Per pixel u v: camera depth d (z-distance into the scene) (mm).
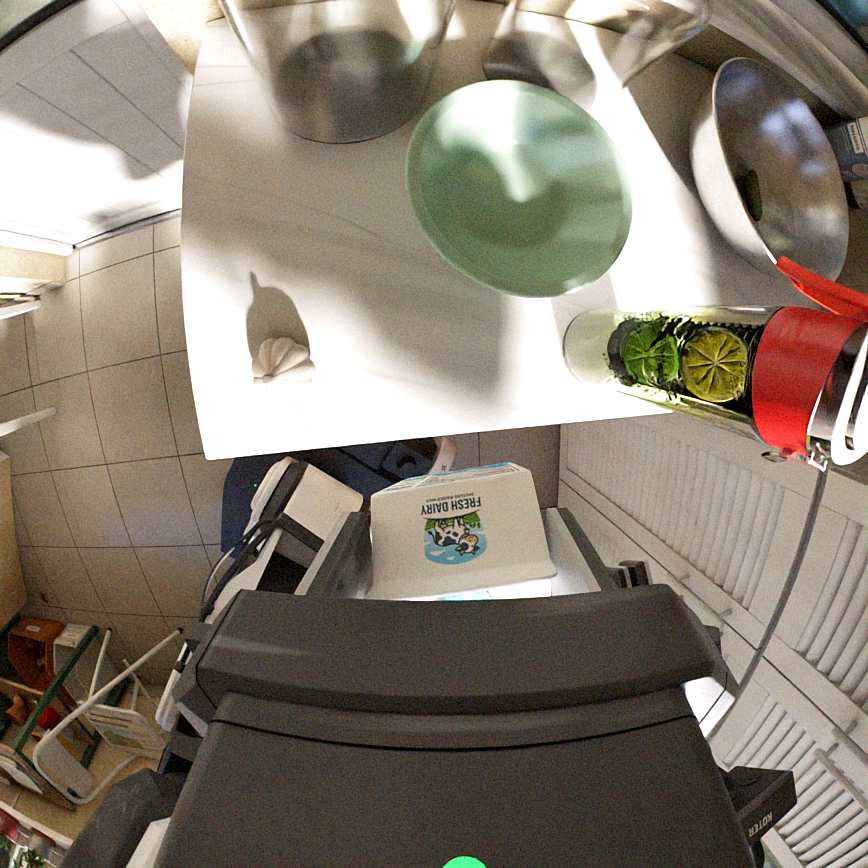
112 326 936
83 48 181
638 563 198
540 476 1342
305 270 281
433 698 51
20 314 814
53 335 880
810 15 137
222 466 1131
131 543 1129
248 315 281
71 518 1050
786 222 321
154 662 1272
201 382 287
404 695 51
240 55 207
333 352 303
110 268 883
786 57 179
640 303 338
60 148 364
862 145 205
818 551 365
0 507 883
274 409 305
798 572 397
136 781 166
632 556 854
